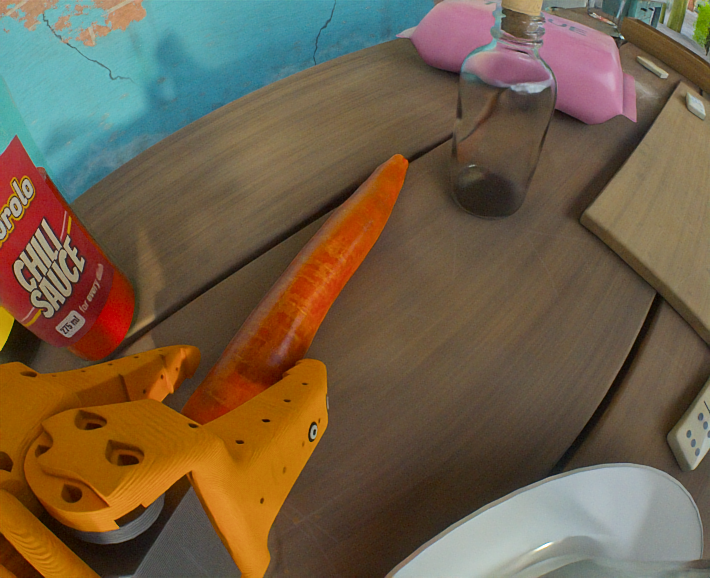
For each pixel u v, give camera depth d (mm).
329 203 168
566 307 124
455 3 214
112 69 566
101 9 453
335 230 128
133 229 159
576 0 1166
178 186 180
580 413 95
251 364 91
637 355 107
